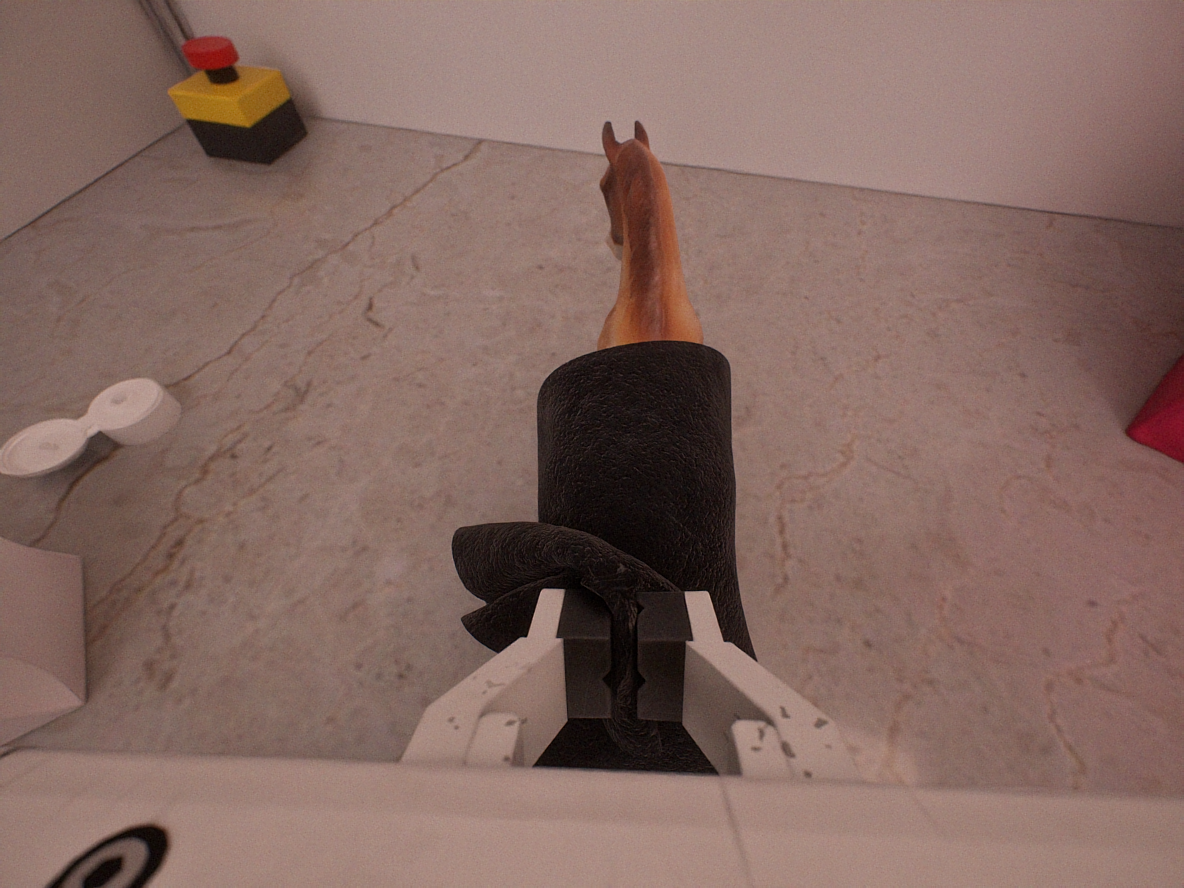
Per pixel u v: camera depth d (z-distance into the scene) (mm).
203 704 205
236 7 441
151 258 372
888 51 366
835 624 227
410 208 416
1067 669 218
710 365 143
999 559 246
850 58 374
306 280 361
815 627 226
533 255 382
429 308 345
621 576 90
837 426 292
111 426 263
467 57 432
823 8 355
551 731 82
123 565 237
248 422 287
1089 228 415
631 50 401
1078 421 297
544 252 385
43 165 396
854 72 380
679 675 82
